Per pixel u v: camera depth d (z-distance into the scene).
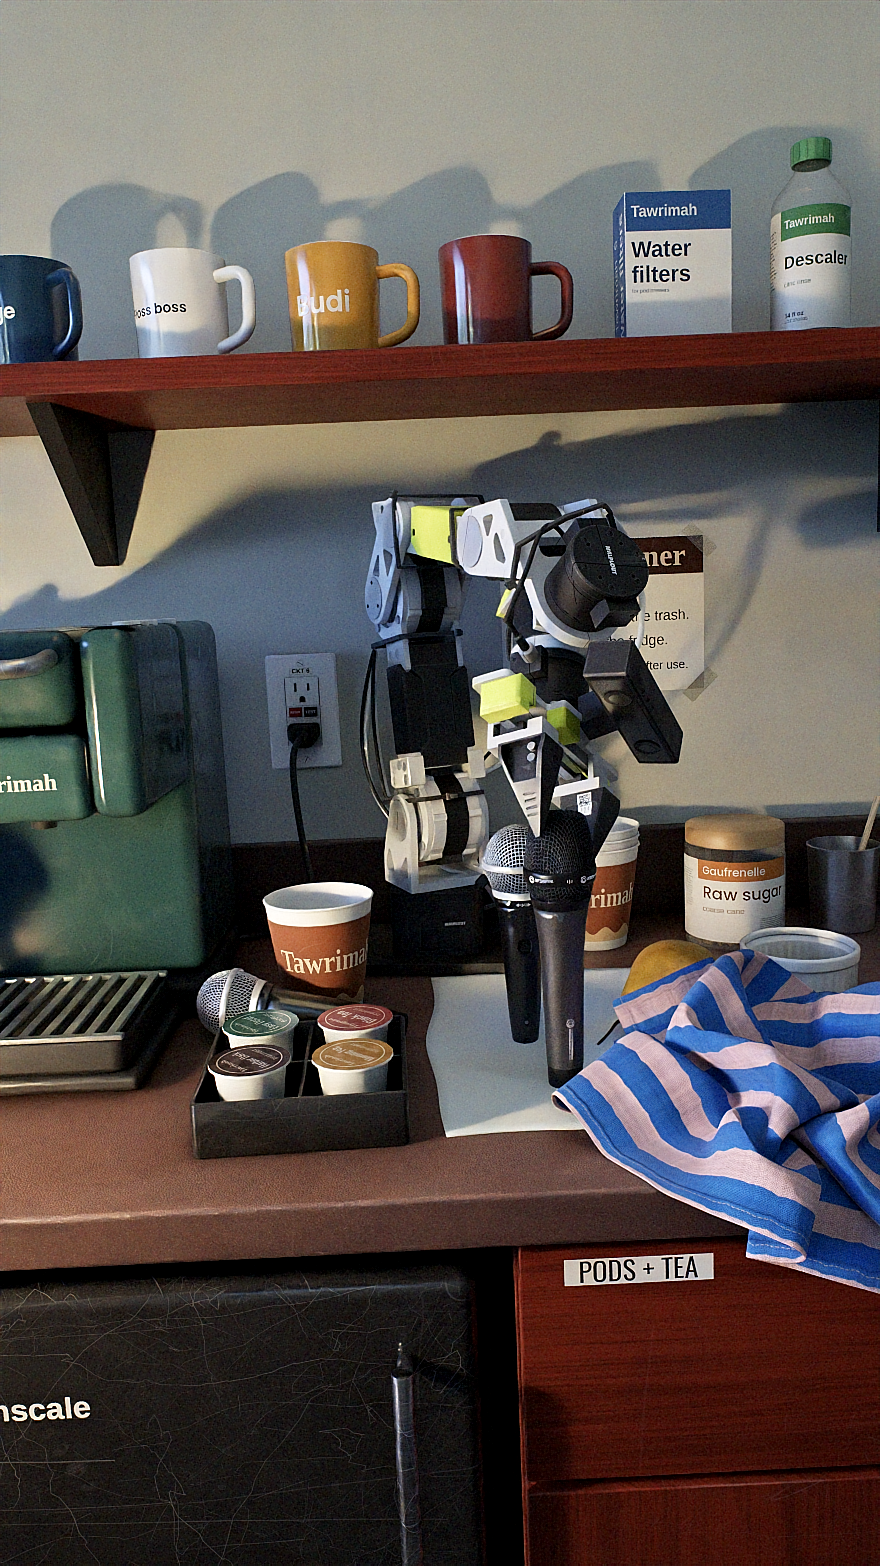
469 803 0.998
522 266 0.942
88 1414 0.668
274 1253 0.627
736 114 1.054
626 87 1.049
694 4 1.039
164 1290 0.662
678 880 1.150
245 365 0.891
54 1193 0.647
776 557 1.119
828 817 1.150
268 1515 0.681
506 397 0.995
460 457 1.099
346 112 1.049
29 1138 0.717
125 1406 0.668
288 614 1.121
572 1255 0.647
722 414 1.097
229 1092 0.689
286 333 1.079
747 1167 0.603
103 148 1.051
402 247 1.068
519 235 1.068
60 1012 0.889
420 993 0.952
